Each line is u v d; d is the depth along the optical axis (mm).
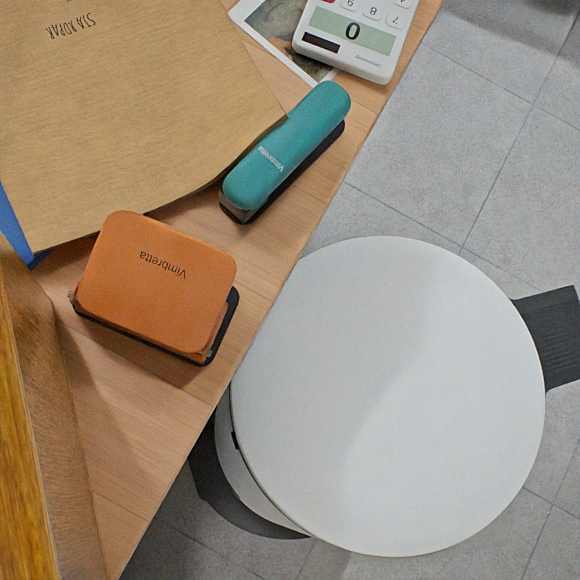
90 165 601
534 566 1326
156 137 618
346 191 1444
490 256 1450
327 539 719
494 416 756
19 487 355
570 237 1479
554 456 1375
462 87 1526
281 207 623
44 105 611
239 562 1269
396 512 724
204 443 1237
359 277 773
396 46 656
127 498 557
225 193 584
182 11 648
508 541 1330
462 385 758
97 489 556
